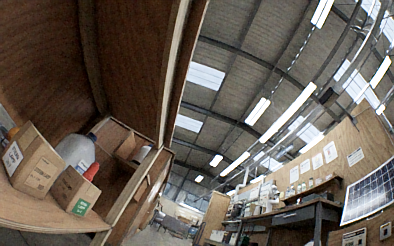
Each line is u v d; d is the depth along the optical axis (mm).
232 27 4189
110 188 795
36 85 289
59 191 251
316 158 1645
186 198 10331
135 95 604
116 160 765
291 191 1731
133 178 594
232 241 1953
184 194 10638
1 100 143
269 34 3978
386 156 454
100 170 846
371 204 336
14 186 83
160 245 1633
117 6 324
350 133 1115
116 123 1129
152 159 683
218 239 2435
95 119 724
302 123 2553
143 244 1218
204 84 6355
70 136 402
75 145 394
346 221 476
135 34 390
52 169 187
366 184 530
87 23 358
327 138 1559
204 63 5560
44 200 166
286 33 3719
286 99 5427
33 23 156
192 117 8109
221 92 6406
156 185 1018
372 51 1627
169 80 426
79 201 269
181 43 361
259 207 1751
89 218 325
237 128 7906
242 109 6857
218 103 6917
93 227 274
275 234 1568
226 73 5442
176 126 9050
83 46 410
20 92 223
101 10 344
